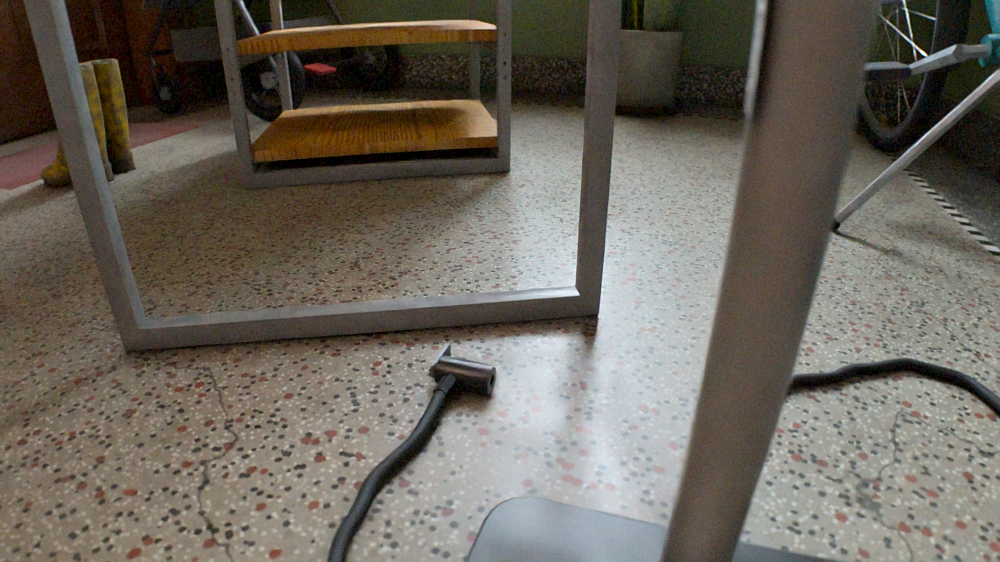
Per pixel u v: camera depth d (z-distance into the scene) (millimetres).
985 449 420
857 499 385
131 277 547
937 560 334
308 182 1058
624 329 598
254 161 1046
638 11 1601
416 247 791
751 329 219
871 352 550
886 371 520
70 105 450
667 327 600
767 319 214
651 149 1263
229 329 570
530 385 517
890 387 498
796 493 394
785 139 186
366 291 680
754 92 194
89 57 1831
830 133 180
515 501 381
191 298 671
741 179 209
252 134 1483
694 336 584
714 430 247
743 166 207
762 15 177
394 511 392
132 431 460
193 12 1998
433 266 737
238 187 1062
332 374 535
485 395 506
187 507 390
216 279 715
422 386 518
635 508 391
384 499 402
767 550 337
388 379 528
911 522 363
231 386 518
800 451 432
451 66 2000
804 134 182
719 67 1721
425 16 1957
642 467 425
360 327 589
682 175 1087
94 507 385
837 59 168
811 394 494
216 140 1442
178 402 496
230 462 432
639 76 1561
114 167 1188
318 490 408
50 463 423
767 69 184
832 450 431
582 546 348
